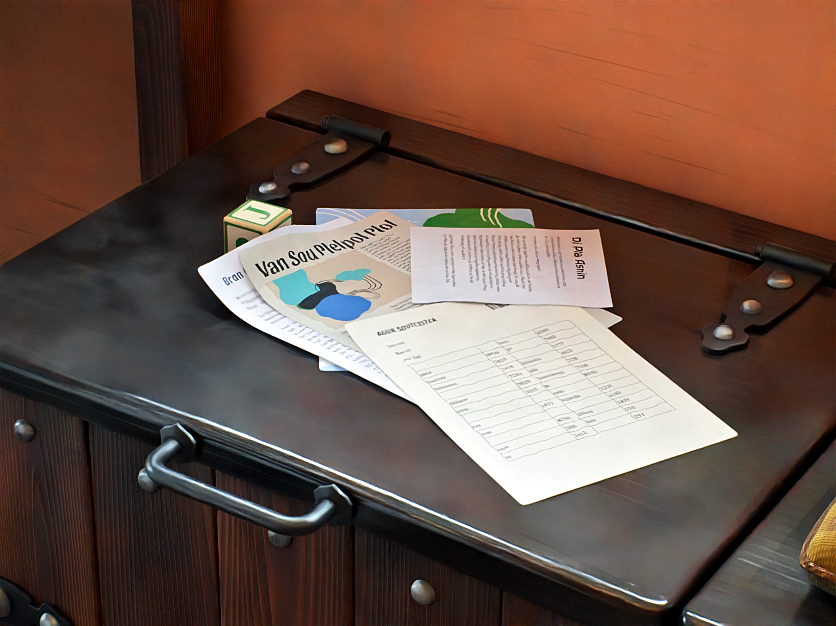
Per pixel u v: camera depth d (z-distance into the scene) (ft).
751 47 4.771
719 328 4.386
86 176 6.138
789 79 4.752
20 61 6.092
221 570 4.304
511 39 5.122
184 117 5.512
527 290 4.551
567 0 4.988
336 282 4.576
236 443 4.067
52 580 4.632
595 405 4.176
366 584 4.090
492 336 4.386
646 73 4.952
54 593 4.647
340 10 5.374
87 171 6.127
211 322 4.436
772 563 3.744
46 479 4.497
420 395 4.191
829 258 4.713
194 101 5.522
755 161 4.888
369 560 4.058
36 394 4.310
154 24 5.426
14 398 4.444
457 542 3.827
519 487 3.931
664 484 3.949
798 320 4.477
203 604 4.387
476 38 5.178
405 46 5.307
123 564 4.478
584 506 3.885
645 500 3.904
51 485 4.496
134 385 4.220
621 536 3.807
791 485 4.015
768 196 4.907
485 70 5.202
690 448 4.050
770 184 4.891
